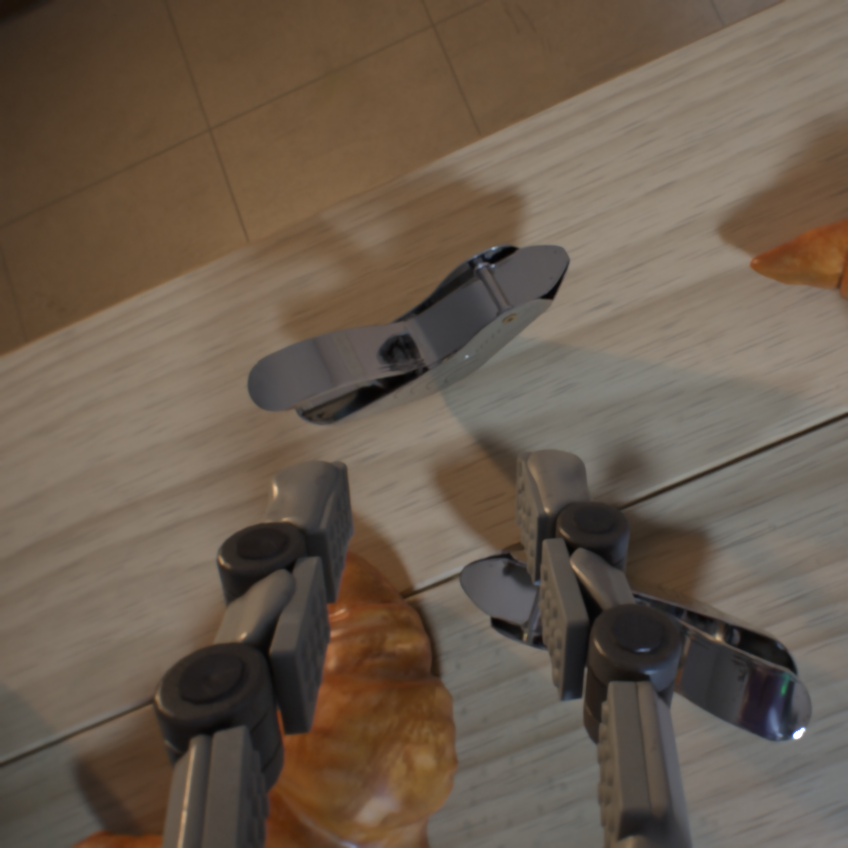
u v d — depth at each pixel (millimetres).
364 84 1227
